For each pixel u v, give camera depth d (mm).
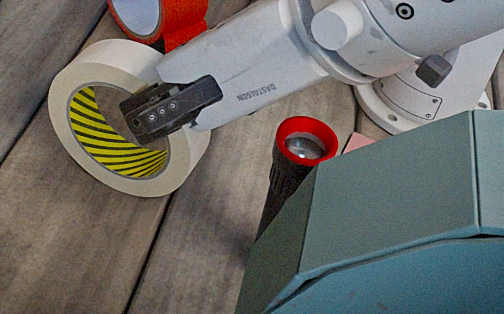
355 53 337
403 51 329
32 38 641
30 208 498
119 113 585
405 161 237
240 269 486
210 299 465
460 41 321
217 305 462
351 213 233
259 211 529
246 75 362
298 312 233
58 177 523
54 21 665
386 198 228
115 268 472
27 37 641
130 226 500
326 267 221
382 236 216
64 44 642
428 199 217
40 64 616
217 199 531
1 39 633
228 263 489
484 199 205
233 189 541
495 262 202
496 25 308
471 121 234
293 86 354
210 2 733
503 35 574
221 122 385
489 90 694
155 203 519
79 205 507
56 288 453
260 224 465
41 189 512
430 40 319
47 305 443
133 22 668
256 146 581
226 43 363
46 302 445
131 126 457
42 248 474
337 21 315
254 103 367
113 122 576
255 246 294
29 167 526
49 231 486
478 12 299
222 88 373
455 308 216
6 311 436
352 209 234
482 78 599
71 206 505
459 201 209
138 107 446
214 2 734
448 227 204
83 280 461
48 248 475
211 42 369
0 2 668
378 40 327
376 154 249
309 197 253
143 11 682
